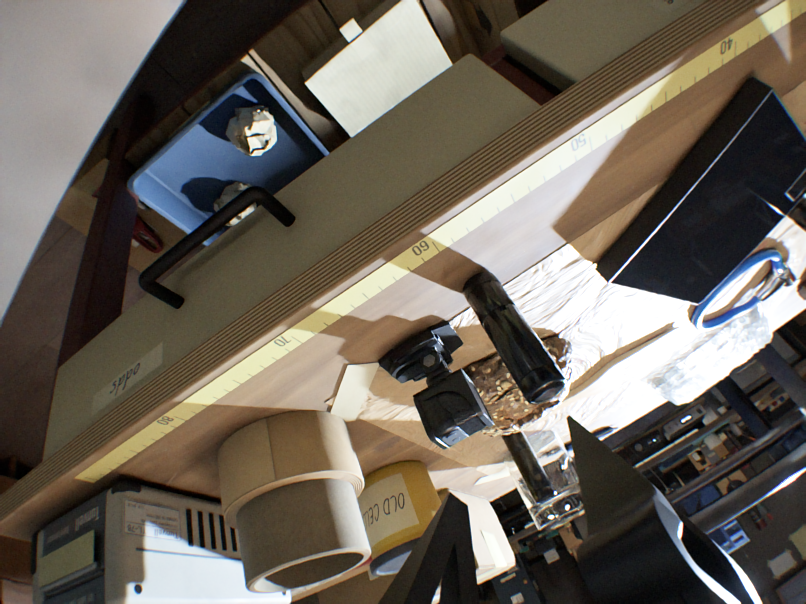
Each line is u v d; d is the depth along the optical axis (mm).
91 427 285
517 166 221
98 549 269
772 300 513
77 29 188
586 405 520
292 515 269
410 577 139
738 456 911
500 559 562
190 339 298
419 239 234
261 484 273
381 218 246
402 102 318
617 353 439
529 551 2421
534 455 450
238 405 285
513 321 242
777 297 513
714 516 914
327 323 256
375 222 247
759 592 1791
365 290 247
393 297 260
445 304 283
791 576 1728
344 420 344
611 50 244
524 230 258
